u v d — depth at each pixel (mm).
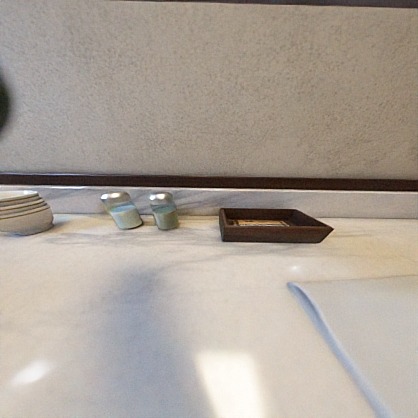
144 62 138
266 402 53
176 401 53
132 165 213
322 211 242
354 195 218
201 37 127
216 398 54
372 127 176
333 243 167
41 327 76
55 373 60
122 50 133
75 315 83
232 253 145
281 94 155
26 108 165
